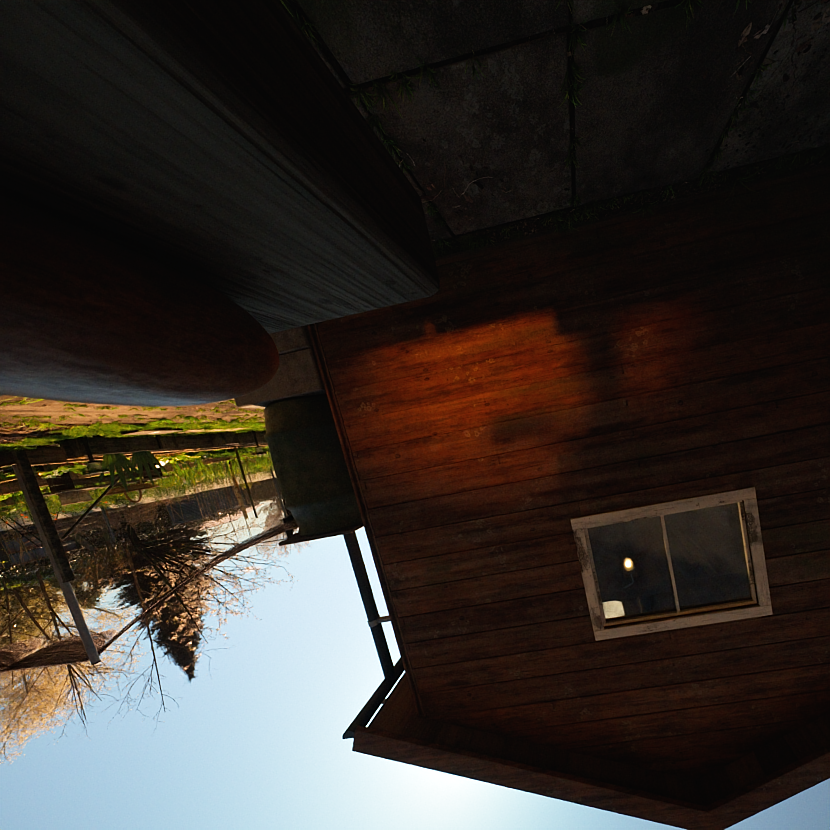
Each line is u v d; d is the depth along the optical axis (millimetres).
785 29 587
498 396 1134
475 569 1220
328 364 1149
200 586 12428
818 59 656
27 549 9255
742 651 1207
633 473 1145
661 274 1063
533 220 992
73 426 2223
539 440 1149
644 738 1275
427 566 1226
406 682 1454
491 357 1123
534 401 1132
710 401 1104
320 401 1294
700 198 1039
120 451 2801
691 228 1042
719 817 1129
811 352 1071
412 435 1169
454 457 1172
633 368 1101
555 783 1142
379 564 1232
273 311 54
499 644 1252
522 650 1252
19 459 2461
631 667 1236
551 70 578
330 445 1292
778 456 1116
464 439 1159
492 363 1121
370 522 1212
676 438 1125
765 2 539
